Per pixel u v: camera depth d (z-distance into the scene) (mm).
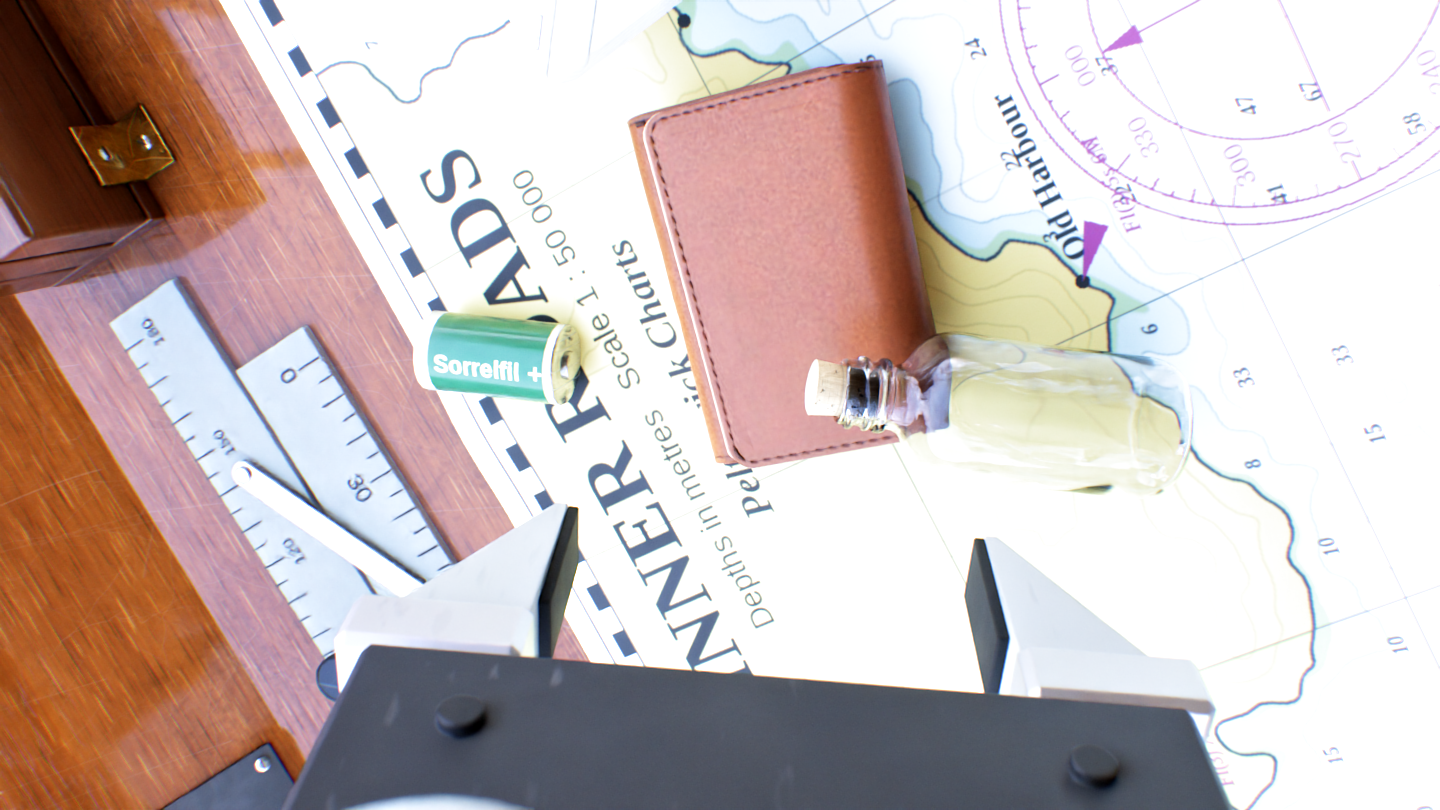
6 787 435
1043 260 363
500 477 421
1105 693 173
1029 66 350
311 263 421
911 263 349
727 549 409
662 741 152
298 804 139
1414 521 355
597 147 387
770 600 410
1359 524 359
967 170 360
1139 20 340
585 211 393
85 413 458
